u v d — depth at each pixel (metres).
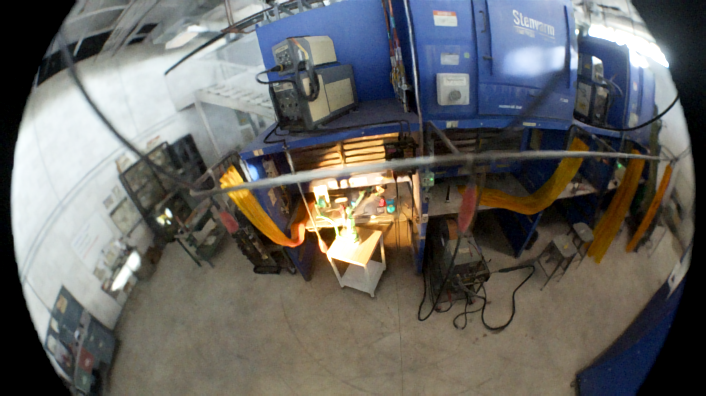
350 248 2.047
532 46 0.799
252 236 2.126
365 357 1.746
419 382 1.430
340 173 0.789
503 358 1.344
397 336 1.873
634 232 1.366
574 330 1.141
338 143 2.012
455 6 0.780
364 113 1.710
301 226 2.158
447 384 1.338
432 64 1.049
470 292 1.413
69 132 1.051
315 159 2.149
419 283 2.332
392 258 2.711
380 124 1.381
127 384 0.937
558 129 1.233
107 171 2.310
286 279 2.704
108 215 2.330
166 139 4.133
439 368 1.494
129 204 2.947
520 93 1.041
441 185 2.297
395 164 0.756
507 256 2.282
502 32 0.806
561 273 1.605
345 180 2.270
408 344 1.777
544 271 1.730
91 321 1.046
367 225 3.297
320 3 2.888
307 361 1.771
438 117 1.266
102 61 1.368
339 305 2.290
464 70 1.041
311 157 2.140
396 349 1.760
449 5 0.784
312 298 2.416
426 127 1.288
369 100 2.176
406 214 2.025
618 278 1.148
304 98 1.284
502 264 2.217
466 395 1.185
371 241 2.072
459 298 1.908
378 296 2.304
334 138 1.412
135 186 3.008
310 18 1.601
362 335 1.951
